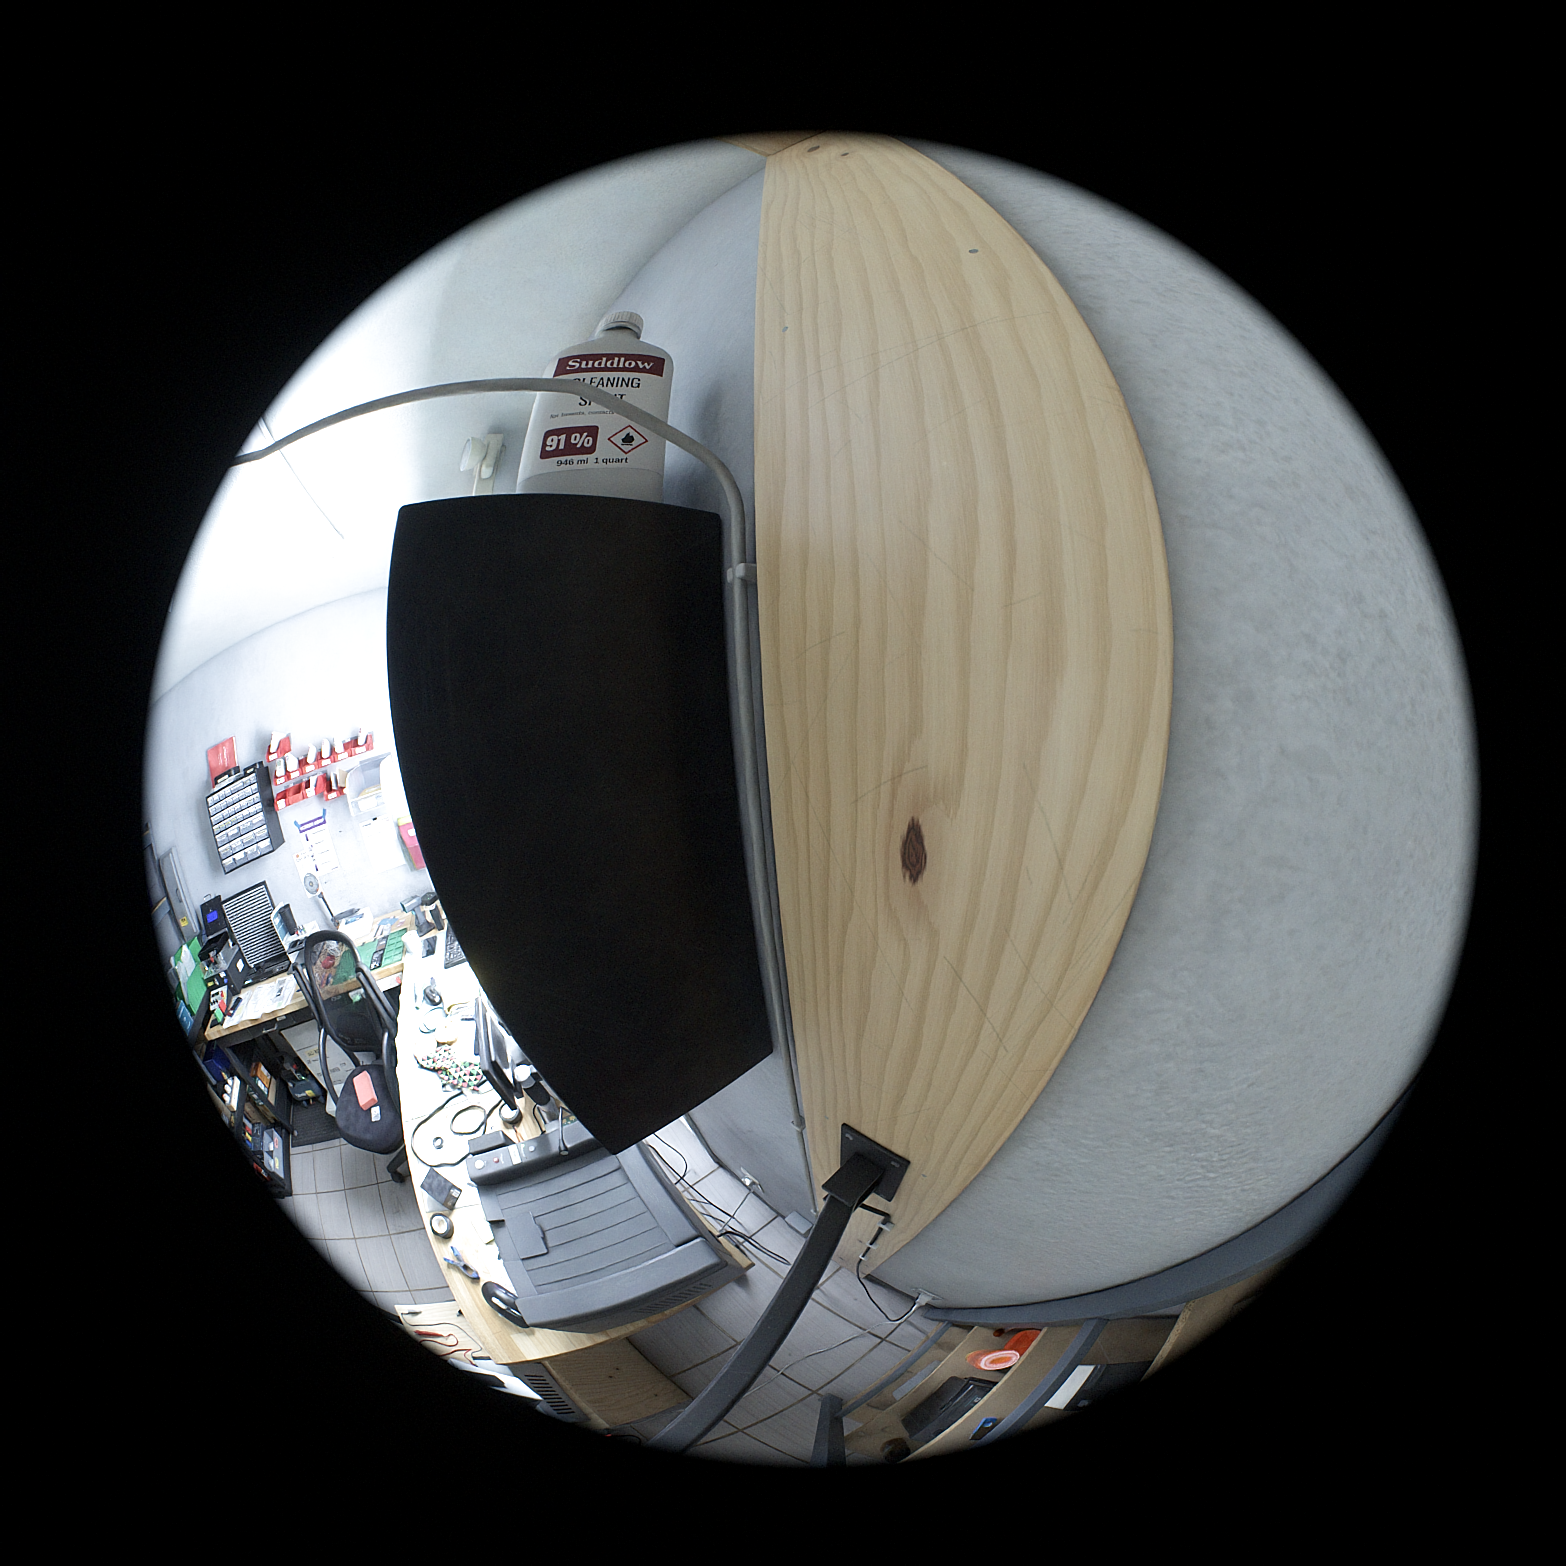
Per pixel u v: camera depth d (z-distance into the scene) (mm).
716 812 216
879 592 115
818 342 86
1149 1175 82
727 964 240
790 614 142
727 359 137
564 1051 157
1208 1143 61
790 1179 466
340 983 574
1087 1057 114
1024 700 95
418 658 90
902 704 121
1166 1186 72
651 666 171
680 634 178
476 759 118
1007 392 61
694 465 183
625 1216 287
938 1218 216
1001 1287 177
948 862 124
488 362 214
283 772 568
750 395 138
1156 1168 80
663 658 174
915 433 85
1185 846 82
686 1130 1153
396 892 1221
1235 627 56
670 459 198
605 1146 174
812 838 166
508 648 119
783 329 91
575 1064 161
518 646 122
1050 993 106
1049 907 102
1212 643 63
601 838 167
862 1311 417
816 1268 127
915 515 98
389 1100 484
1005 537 83
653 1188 330
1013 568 85
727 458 164
